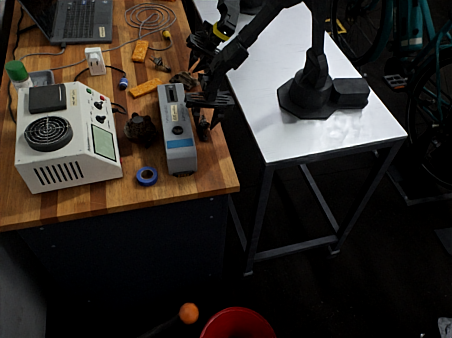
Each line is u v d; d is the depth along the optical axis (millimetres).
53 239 1135
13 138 1187
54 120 1040
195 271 1545
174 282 1579
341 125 1226
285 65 1416
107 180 1100
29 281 1549
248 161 2270
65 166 1002
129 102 1313
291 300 1754
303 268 1855
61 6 1642
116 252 1280
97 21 1586
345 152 1193
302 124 1222
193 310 540
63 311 1688
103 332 1639
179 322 542
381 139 1193
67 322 1660
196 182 1109
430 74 2087
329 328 1686
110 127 1144
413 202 2118
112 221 1135
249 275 1773
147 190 1084
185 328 1659
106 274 1383
